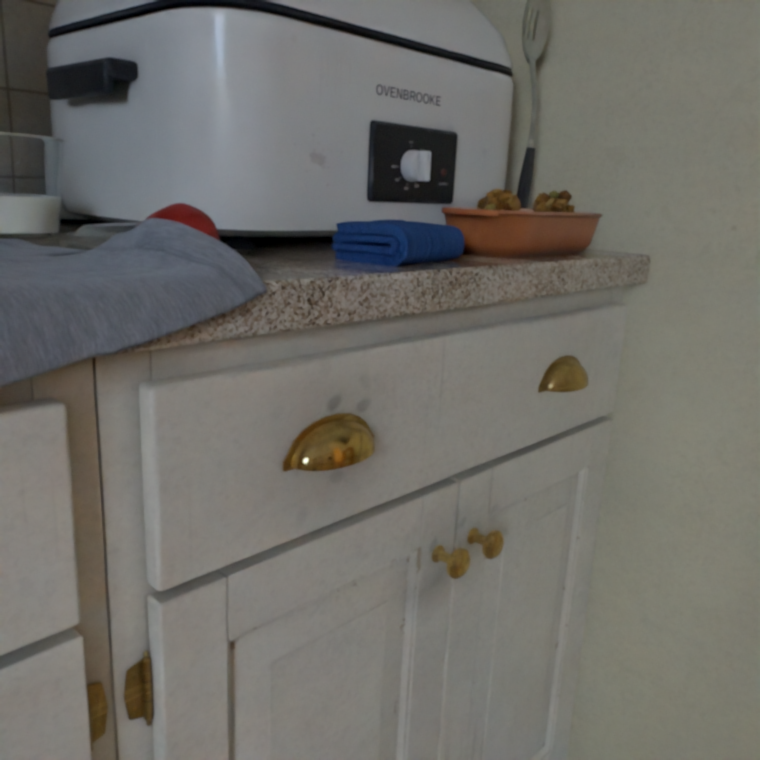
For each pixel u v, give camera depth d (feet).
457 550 2.352
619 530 3.475
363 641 2.247
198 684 1.781
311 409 1.862
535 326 2.580
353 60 2.354
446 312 2.298
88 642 1.608
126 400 1.550
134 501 1.617
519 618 2.996
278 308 1.664
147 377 1.575
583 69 3.237
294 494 1.882
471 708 2.899
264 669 1.960
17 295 1.241
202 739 1.830
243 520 1.774
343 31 2.317
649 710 3.516
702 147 2.944
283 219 2.305
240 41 2.085
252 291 1.572
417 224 2.322
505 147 3.067
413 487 2.254
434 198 2.760
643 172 3.125
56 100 2.681
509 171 3.580
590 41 3.195
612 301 3.131
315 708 2.145
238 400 1.684
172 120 2.183
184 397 1.575
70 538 1.451
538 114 3.423
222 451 1.682
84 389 1.476
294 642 2.027
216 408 1.643
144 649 1.723
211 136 2.145
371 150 2.481
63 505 1.425
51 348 1.249
